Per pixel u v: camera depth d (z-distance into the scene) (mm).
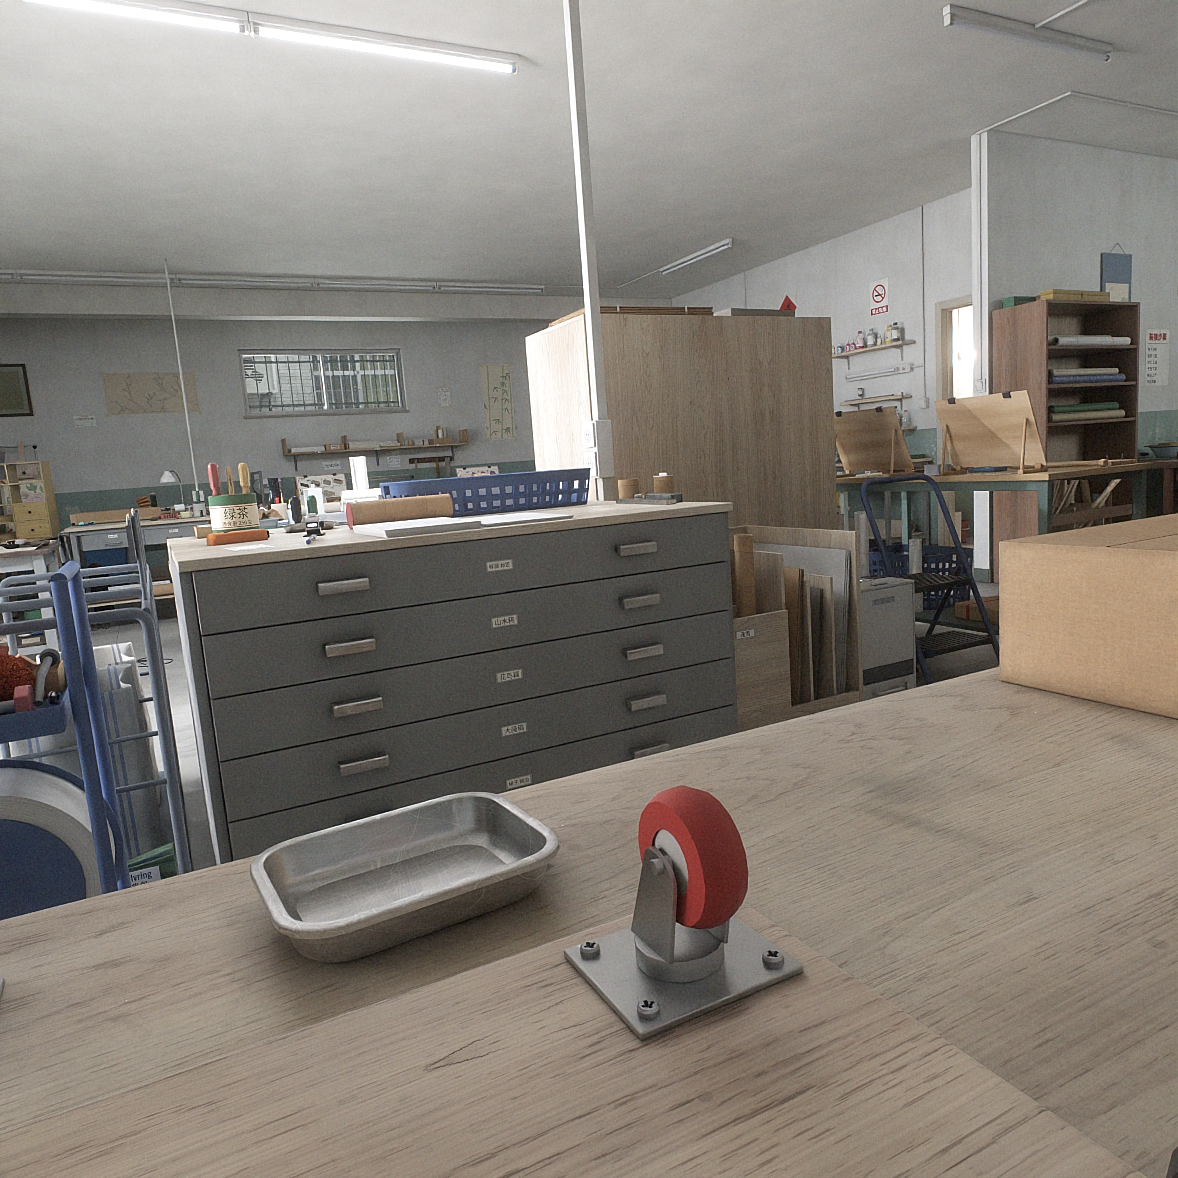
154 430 8993
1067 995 321
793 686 2824
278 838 1763
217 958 389
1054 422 5569
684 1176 231
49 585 2513
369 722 1827
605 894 421
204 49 3806
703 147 5480
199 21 3456
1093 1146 231
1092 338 5626
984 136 5541
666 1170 234
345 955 371
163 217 6088
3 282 7551
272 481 4946
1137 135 5857
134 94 4186
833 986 308
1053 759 551
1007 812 479
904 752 582
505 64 4156
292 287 8557
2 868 1466
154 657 1861
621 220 7018
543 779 2032
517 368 10770
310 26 3639
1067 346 5484
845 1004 297
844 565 2868
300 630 1743
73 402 8639
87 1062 324
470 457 10601
